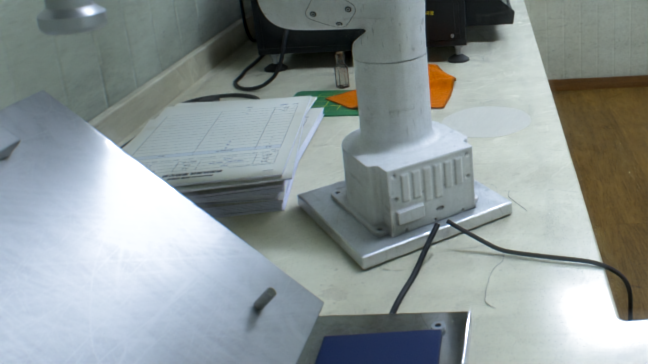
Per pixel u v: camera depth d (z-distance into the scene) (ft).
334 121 3.751
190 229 1.674
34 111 1.587
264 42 4.587
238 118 3.366
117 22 3.667
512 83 4.312
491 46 5.158
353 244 2.442
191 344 1.446
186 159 2.914
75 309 1.316
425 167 2.500
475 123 3.655
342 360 1.793
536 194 2.897
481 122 3.667
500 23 5.208
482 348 1.998
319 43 4.628
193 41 4.599
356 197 2.586
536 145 3.385
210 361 1.450
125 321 1.374
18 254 1.312
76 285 1.353
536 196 2.880
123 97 3.692
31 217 1.388
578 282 2.296
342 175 3.109
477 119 3.710
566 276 2.330
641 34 13.484
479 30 5.638
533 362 1.939
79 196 1.509
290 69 4.699
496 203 2.708
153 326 1.411
